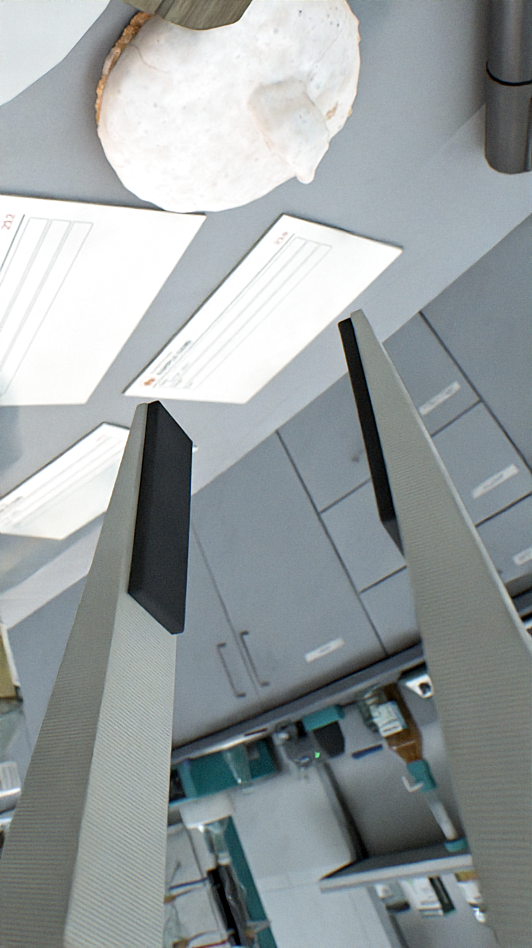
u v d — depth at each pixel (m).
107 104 0.179
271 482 1.873
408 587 1.494
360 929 1.976
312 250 0.261
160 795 0.068
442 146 0.235
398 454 0.068
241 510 1.938
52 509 0.380
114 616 0.076
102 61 0.181
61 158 0.202
